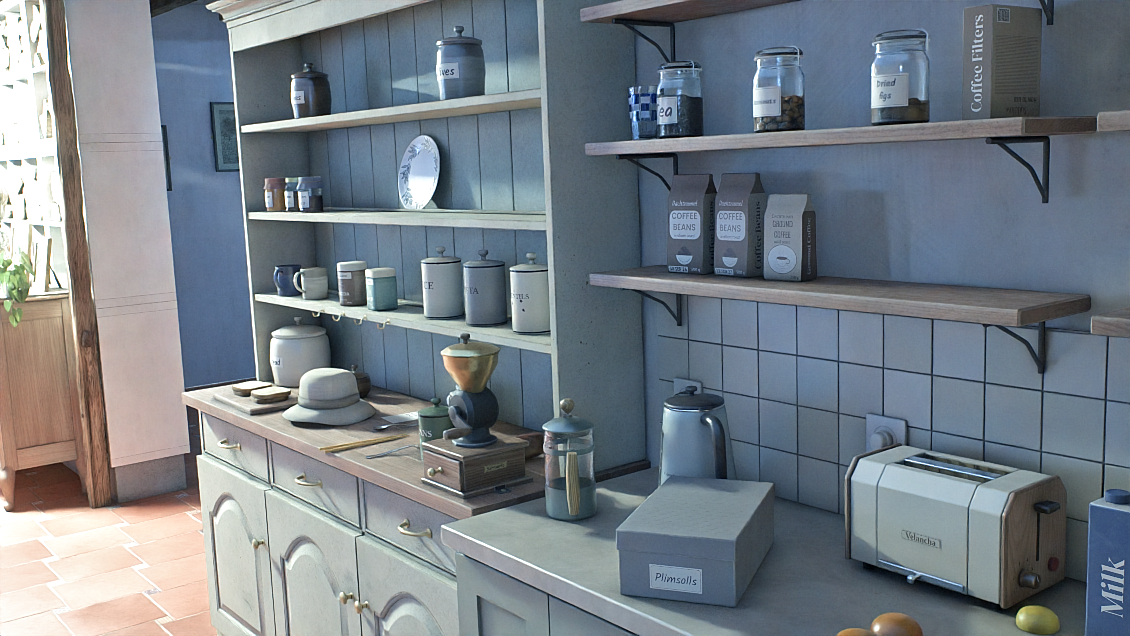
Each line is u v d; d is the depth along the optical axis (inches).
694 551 66.98
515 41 107.60
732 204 82.99
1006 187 70.47
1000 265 71.43
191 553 184.54
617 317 96.67
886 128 66.69
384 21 126.75
